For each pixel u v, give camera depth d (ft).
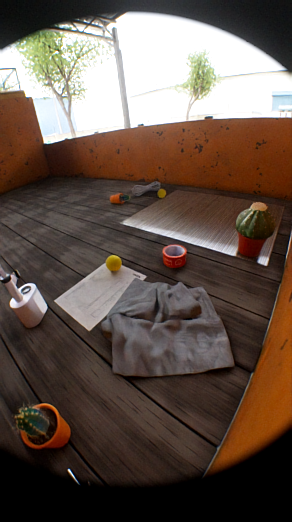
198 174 4.986
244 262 2.371
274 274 2.111
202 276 2.279
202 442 0.999
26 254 3.289
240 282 2.102
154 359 1.490
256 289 1.978
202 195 4.552
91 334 1.813
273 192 3.973
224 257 2.514
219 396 1.215
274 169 3.731
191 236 3.051
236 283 2.100
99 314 2.007
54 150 8.853
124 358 1.529
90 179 7.816
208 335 1.617
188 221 3.497
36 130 8.813
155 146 5.386
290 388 0.493
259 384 0.943
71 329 1.933
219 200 4.170
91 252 3.056
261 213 2.119
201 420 1.109
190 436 1.040
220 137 4.144
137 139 5.648
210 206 3.948
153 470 0.909
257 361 1.457
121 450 1.021
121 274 2.511
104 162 7.078
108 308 2.062
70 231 3.823
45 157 9.635
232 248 2.641
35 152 9.160
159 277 2.369
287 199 3.836
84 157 7.678
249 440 0.582
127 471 0.918
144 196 5.020
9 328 1.962
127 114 15.611
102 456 0.999
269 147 3.584
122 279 2.427
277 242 2.619
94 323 1.917
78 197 5.798
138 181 6.438
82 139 7.209
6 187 8.657
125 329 1.700
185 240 2.976
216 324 1.651
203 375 1.362
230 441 0.844
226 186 4.651
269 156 3.672
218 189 4.830
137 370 1.426
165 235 3.181
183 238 3.032
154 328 1.732
